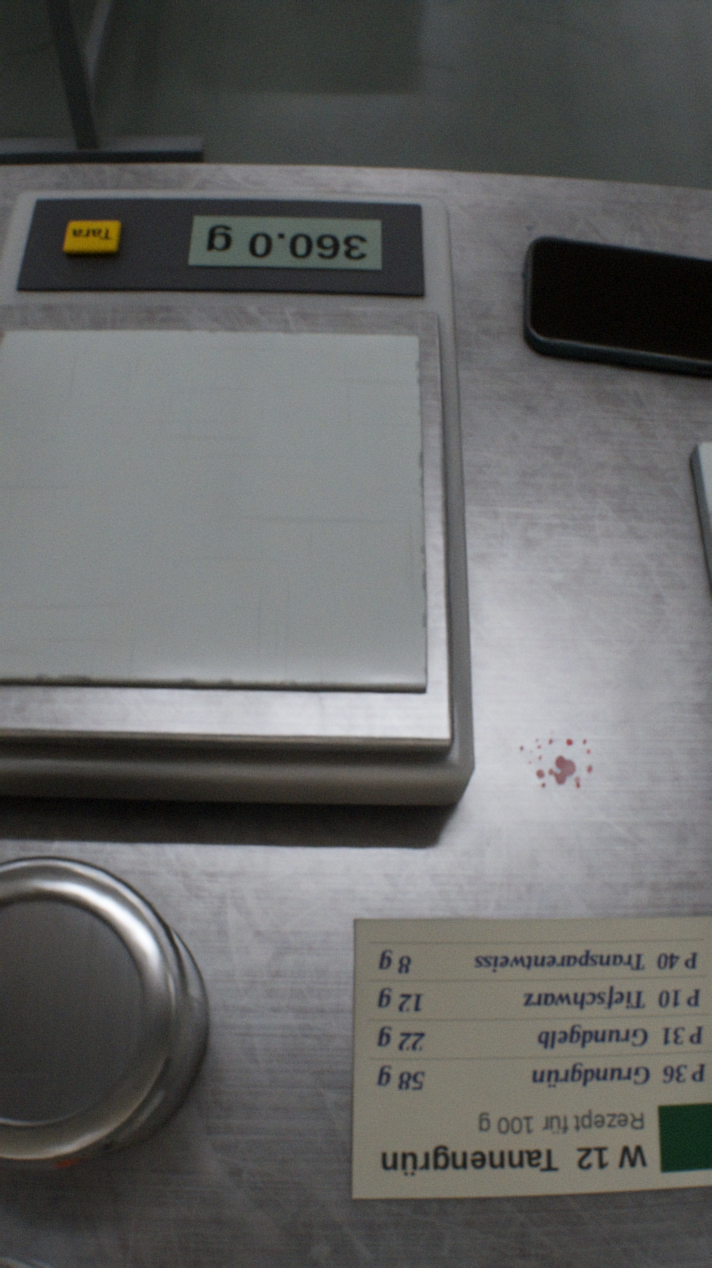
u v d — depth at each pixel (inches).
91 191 19.76
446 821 16.93
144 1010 12.77
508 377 20.50
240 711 14.98
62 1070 12.65
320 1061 15.39
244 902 16.31
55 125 72.25
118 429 16.58
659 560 18.98
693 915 16.43
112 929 13.37
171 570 15.61
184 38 76.63
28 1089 12.54
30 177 22.36
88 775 15.28
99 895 13.32
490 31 78.24
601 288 21.07
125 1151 14.76
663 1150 14.92
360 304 18.70
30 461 16.29
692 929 16.28
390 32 77.64
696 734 17.66
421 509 16.17
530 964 16.00
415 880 16.54
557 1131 15.01
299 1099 15.16
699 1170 14.80
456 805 17.05
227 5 78.54
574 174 71.78
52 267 18.76
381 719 15.01
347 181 22.53
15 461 16.29
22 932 13.32
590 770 17.31
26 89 73.88
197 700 15.03
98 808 16.82
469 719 15.73
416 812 16.98
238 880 16.44
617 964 16.03
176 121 72.62
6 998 12.97
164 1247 14.24
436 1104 15.13
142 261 18.87
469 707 15.82
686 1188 14.75
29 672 14.89
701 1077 15.36
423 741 14.93
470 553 18.89
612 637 18.33
